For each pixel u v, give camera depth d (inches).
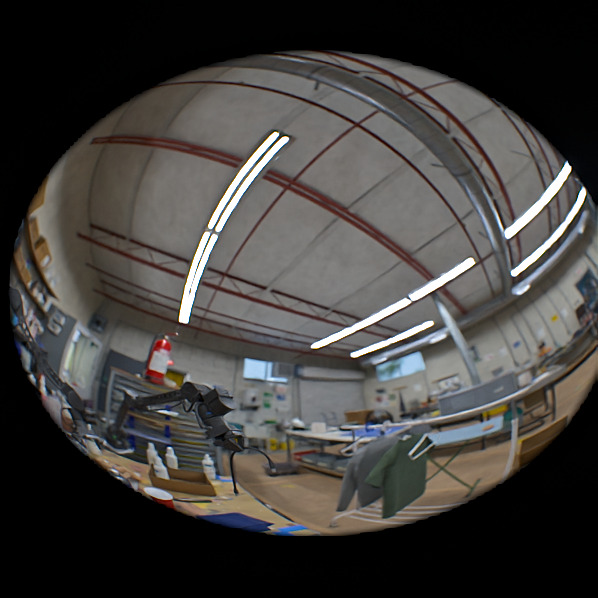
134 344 107.55
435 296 111.22
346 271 101.56
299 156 49.37
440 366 160.25
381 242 71.98
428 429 57.52
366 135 39.76
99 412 37.55
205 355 146.82
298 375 184.01
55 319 26.74
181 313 108.09
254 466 56.42
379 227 79.87
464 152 37.10
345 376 212.45
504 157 27.75
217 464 22.72
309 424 138.22
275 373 150.31
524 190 39.66
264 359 182.38
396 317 151.62
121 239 67.29
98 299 93.16
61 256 32.03
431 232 79.47
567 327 47.10
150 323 130.42
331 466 49.15
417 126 22.48
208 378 133.37
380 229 80.91
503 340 113.15
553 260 59.73
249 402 127.45
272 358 188.22
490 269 101.14
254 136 39.73
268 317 139.38
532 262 91.52
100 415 36.07
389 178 56.27
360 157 48.94
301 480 40.33
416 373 179.39
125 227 61.12
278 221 73.73
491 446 22.40
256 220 72.08
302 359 210.32
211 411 12.02
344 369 220.25
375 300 127.45
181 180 49.76
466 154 37.53
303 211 71.12
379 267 100.74
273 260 92.53
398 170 52.52
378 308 137.34
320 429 75.26
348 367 242.27
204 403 12.84
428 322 136.70
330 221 76.43
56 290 33.27
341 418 170.85
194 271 77.58
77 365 42.58
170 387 33.73
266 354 188.18
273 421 123.07
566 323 49.65
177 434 25.35
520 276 93.58
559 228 38.93
